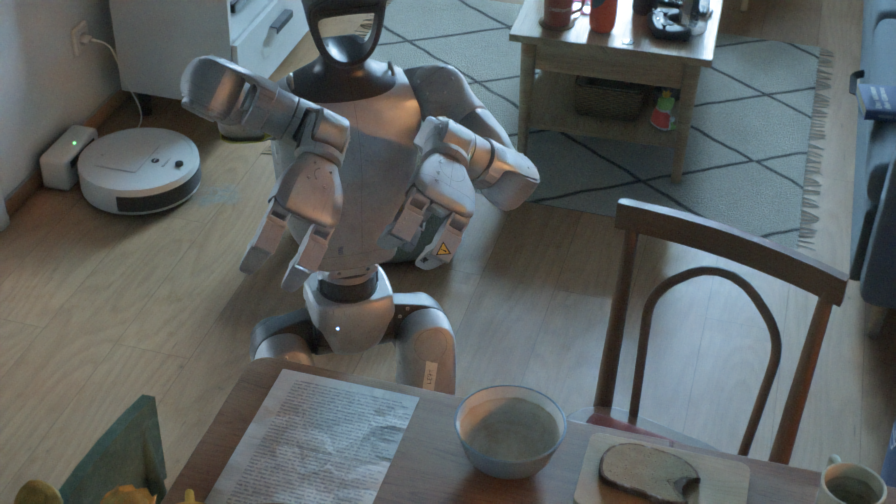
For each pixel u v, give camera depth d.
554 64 3.590
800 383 2.059
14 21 3.386
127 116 3.961
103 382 2.986
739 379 3.041
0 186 3.418
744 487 1.717
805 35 4.507
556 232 3.510
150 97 3.940
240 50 3.716
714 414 2.943
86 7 3.729
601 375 2.261
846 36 4.508
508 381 3.019
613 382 2.266
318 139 1.578
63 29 3.629
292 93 1.800
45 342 3.096
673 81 3.531
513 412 1.791
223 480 1.720
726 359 3.098
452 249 1.575
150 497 1.170
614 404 2.963
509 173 1.752
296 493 1.704
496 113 4.012
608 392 2.272
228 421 1.813
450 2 4.649
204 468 1.738
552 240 3.480
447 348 2.085
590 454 1.761
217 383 2.991
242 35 3.738
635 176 3.738
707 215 3.583
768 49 4.402
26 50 3.466
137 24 3.738
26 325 3.145
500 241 3.471
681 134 3.609
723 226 2.049
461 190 1.581
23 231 3.462
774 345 2.066
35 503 1.185
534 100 3.819
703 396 2.991
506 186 1.757
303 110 1.617
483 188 1.738
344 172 1.827
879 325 3.145
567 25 3.561
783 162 3.816
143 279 3.303
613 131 3.684
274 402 1.845
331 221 1.553
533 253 3.430
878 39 3.572
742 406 2.966
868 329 3.169
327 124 1.579
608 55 3.534
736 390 3.010
